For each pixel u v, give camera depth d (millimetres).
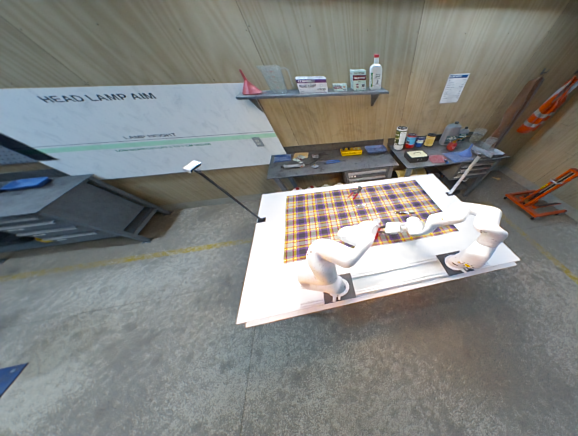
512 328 1448
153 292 1628
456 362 1293
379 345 1360
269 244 1193
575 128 2101
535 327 1454
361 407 1131
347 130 1848
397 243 1207
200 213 2361
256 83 1331
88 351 1320
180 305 1551
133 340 1370
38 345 1343
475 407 1135
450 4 1162
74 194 1581
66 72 1088
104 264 1823
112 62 1090
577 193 2235
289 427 1070
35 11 885
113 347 1338
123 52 1063
